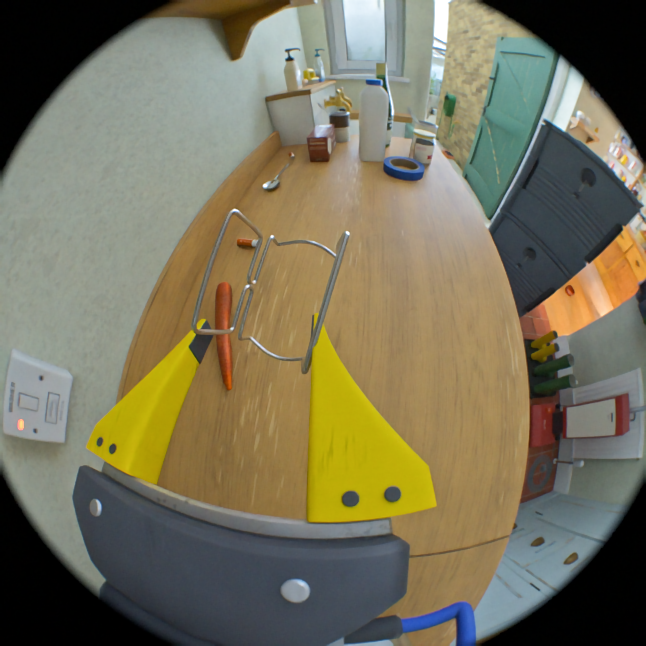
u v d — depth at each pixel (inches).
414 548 5.71
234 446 8.86
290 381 10.05
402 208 14.58
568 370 32.05
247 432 9.14
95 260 6.01
